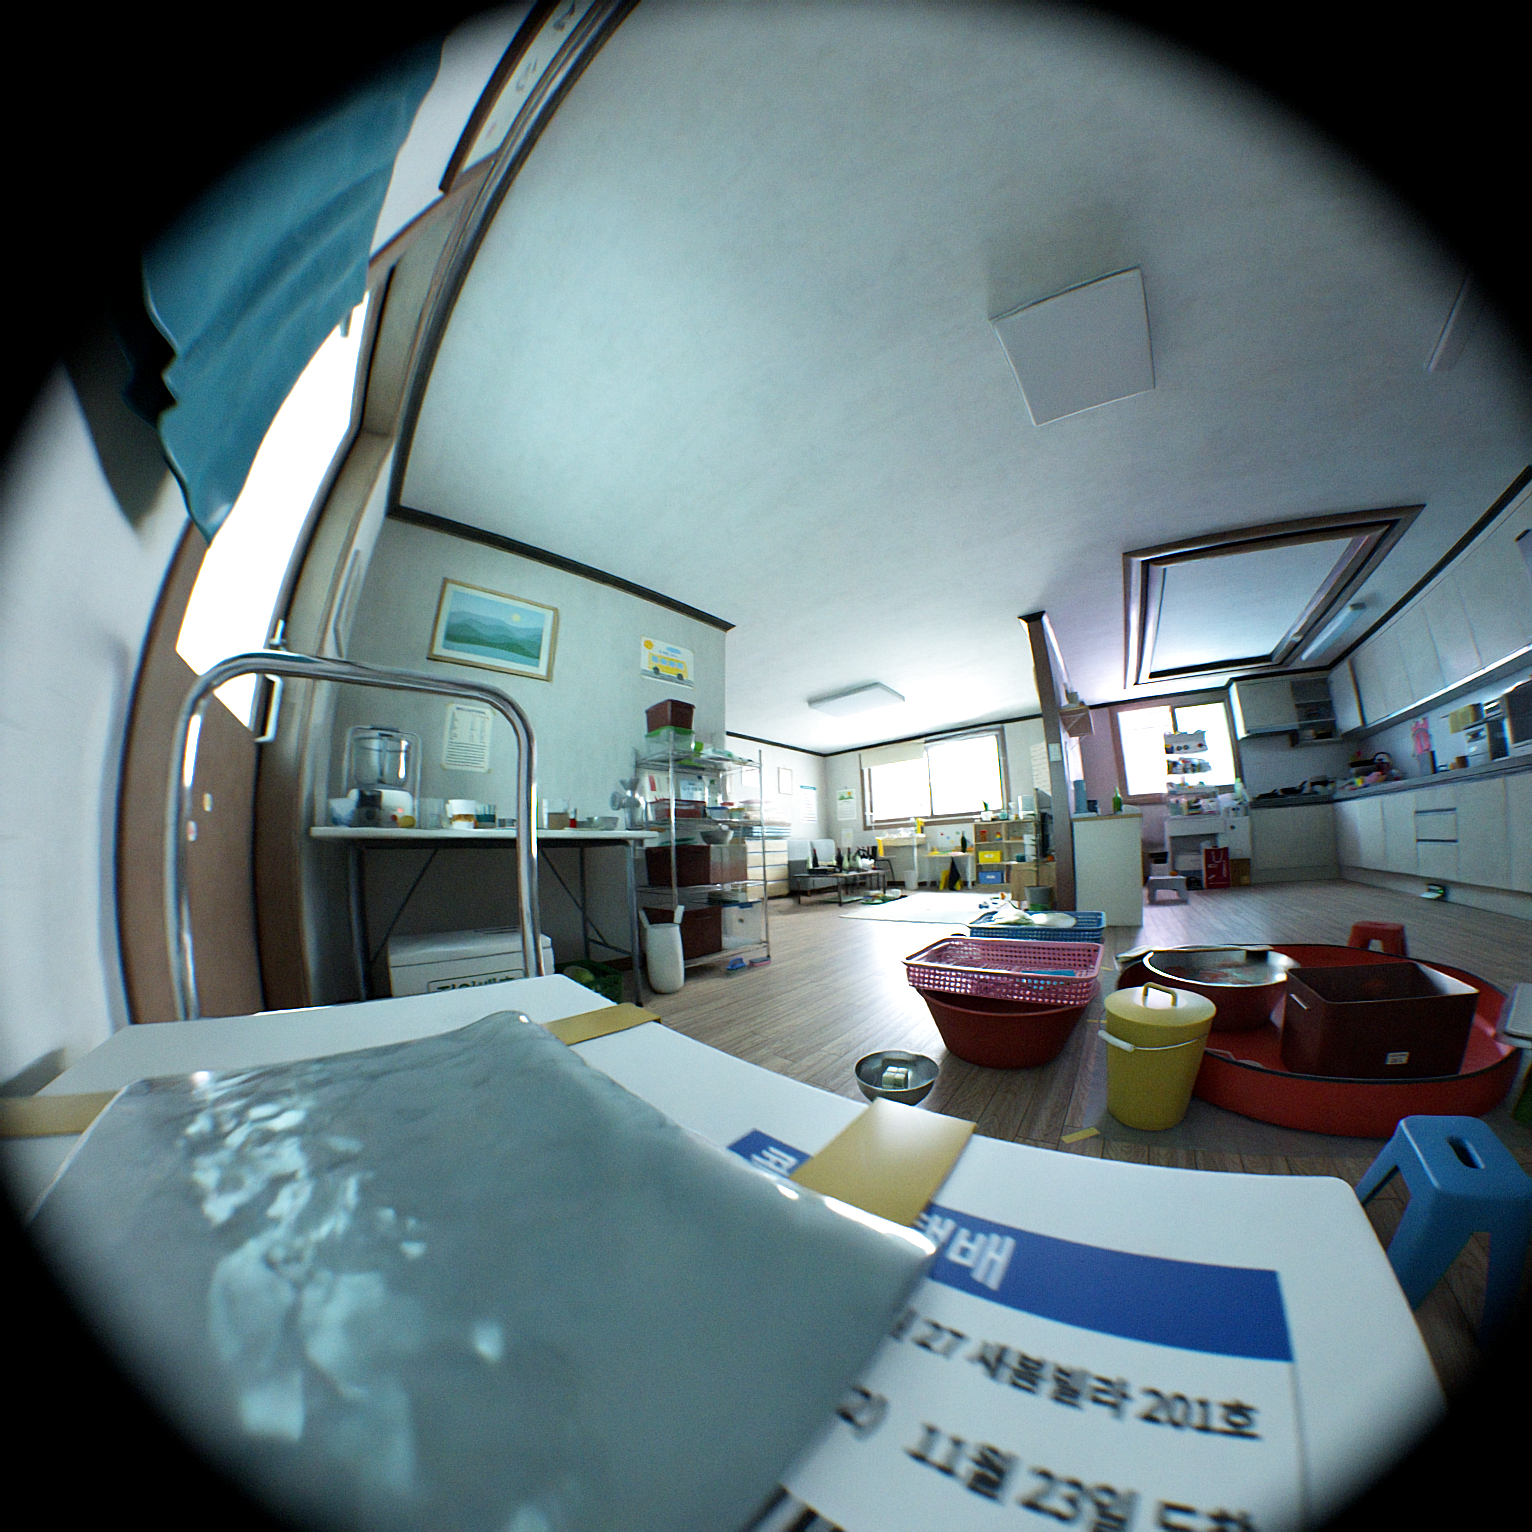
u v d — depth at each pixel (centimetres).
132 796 14.5
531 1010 28.7
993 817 520.4
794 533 193.9
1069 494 152.0
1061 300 64.9
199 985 34.2
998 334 81.2
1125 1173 10.1
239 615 45.1
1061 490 150.5
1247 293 40.8
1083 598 240.0
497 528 157.1
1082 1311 5.8
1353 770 233.2
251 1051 13.5
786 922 363.0
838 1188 12.0
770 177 41.4
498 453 116.1
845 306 79.5
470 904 157.9
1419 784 134.8
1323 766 289.3
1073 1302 6.2
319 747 97.3
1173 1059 59.5
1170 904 282.6
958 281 67.9
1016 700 458.1
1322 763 290.0
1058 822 264.0
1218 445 100.5
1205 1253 6.0
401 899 135.4
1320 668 267.2
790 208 49.8
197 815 38.0
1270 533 135.7
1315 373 51.7
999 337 82.2
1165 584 214.0
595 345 83.9
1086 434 116.6
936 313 79.5
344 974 113.8
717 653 280.7
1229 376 70.3
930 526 187.1
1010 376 98.6
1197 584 205.7
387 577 127.6
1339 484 88.5
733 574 226.9
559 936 188.8
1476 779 86.1
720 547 201.4
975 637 309.9
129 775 14.0
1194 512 142.2
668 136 28.5
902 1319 6.8
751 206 48.8
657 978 176.3
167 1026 11.6
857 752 691.8
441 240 32.5
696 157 34.7
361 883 119.1
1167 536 164.7
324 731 102.2
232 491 14.7
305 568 69.4
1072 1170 11.0
